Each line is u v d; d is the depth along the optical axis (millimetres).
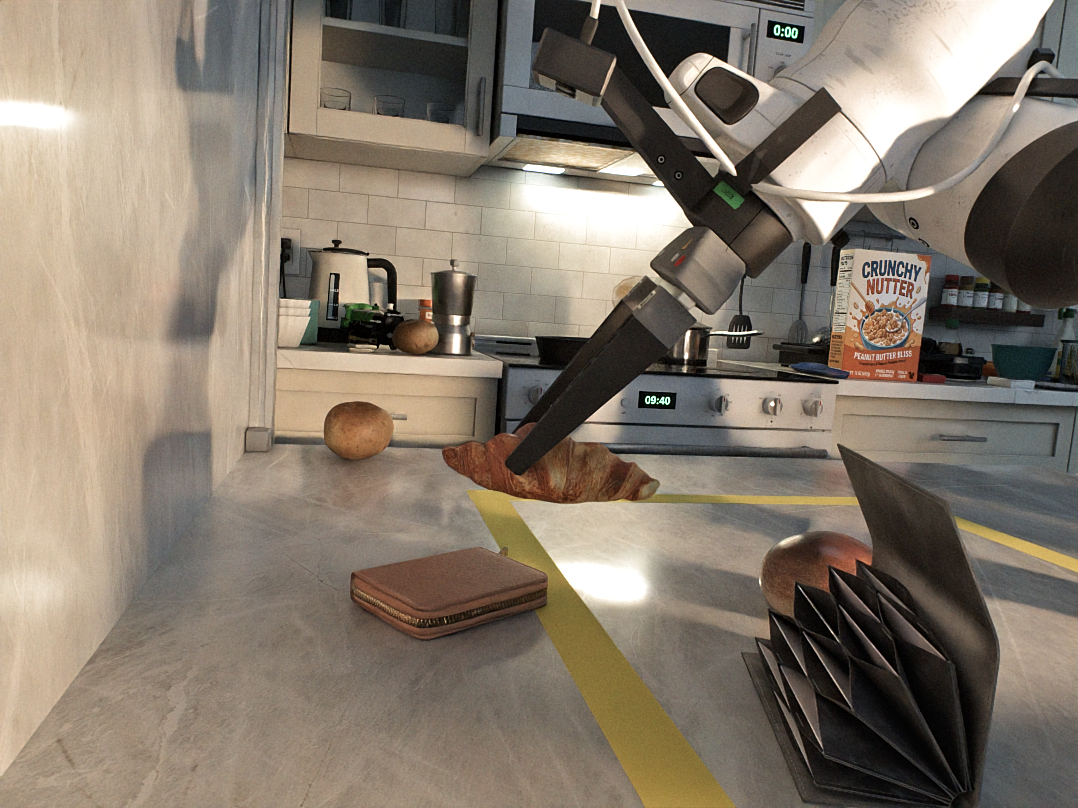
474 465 484
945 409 1896
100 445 419
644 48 400
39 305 331
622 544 696
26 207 314
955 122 443
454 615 476
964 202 427
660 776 345
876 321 1881
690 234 458
